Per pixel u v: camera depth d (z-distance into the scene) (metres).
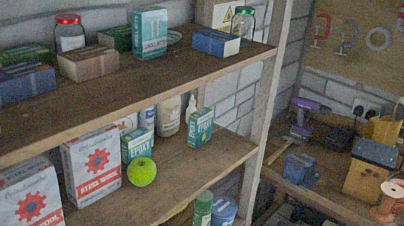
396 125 1.568
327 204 1.551
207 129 1.198
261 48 1.029
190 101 1.281
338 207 1.519
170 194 0.980
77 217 0.883
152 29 0.862
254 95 1.837
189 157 1.137
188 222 1.369
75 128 0.589
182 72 0.828
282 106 2.189
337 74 1.984
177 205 0.945
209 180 1.044
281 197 2.455
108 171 0.931
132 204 0.936
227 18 1.373
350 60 1.910
